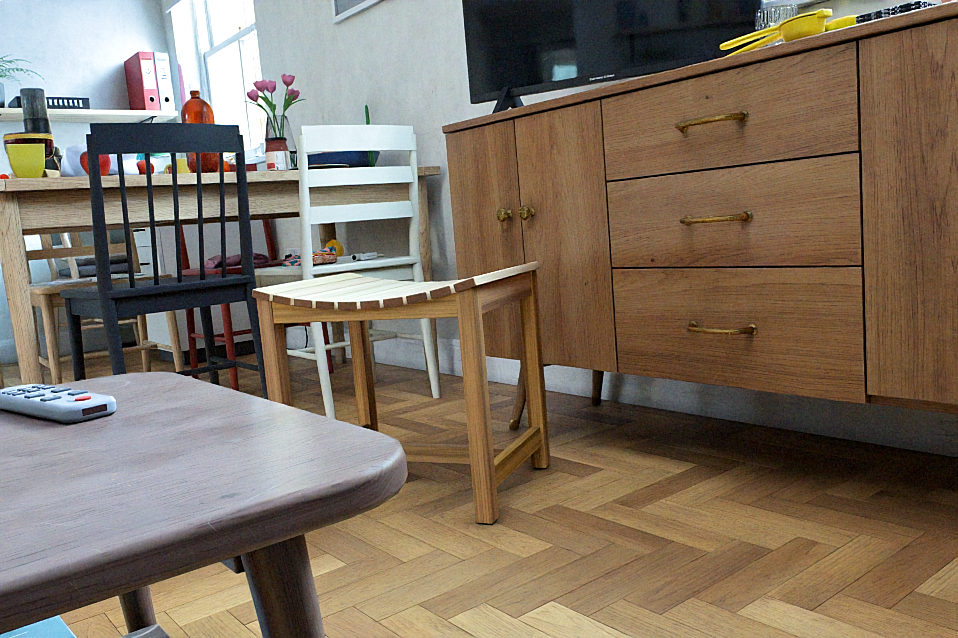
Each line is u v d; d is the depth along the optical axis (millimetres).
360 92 3201
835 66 1274
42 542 378
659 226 1589
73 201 2141
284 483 438
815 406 1856
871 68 1232
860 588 1130
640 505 1512
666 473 1680
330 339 3673
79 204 2150
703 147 1484
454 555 1356
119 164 1956
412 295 1461
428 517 1544
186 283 2112
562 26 1930
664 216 1576
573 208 1764
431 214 2945
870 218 1266
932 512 1368
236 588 1299
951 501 1408
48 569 349
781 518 1397
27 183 2029
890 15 1250
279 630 472
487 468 1460
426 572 1299
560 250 1814
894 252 1245
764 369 1452
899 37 1194
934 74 1165
